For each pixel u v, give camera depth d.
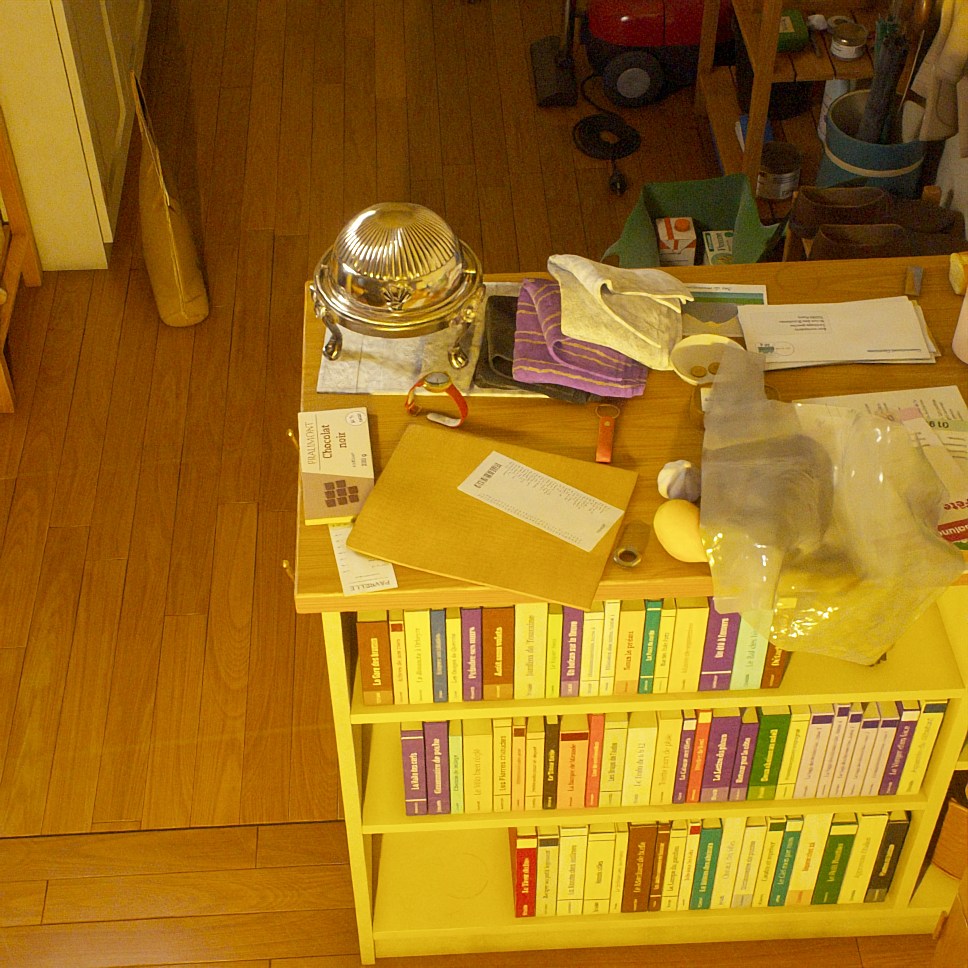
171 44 4.190
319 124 3.931
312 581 1.777
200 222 3.661
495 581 1.769
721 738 2.049
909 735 2.062
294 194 3.733
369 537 1.807
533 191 3.732
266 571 2.928
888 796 2.157
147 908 2.458
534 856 2.224
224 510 3.035
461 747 2.038
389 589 1.768
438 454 1.907
